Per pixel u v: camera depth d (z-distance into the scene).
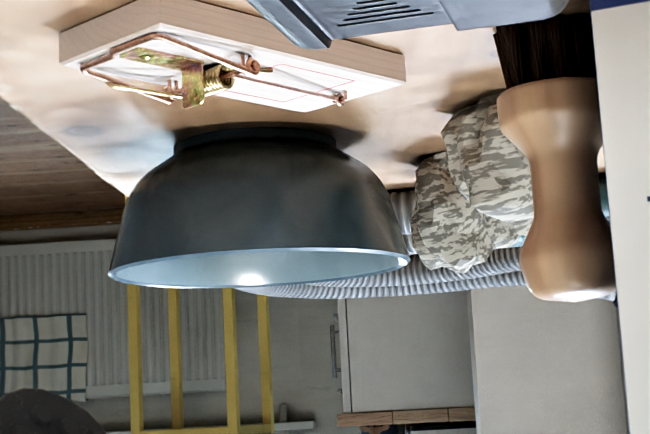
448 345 2.708
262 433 3.649
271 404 3.693
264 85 0.391
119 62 0.358
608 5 0.334
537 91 0.361
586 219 0.359
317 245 0.459
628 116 0.328
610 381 2.033
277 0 0.241
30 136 3.666
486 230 0.549
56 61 0.388
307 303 4.886
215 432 3.419
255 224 0.457
